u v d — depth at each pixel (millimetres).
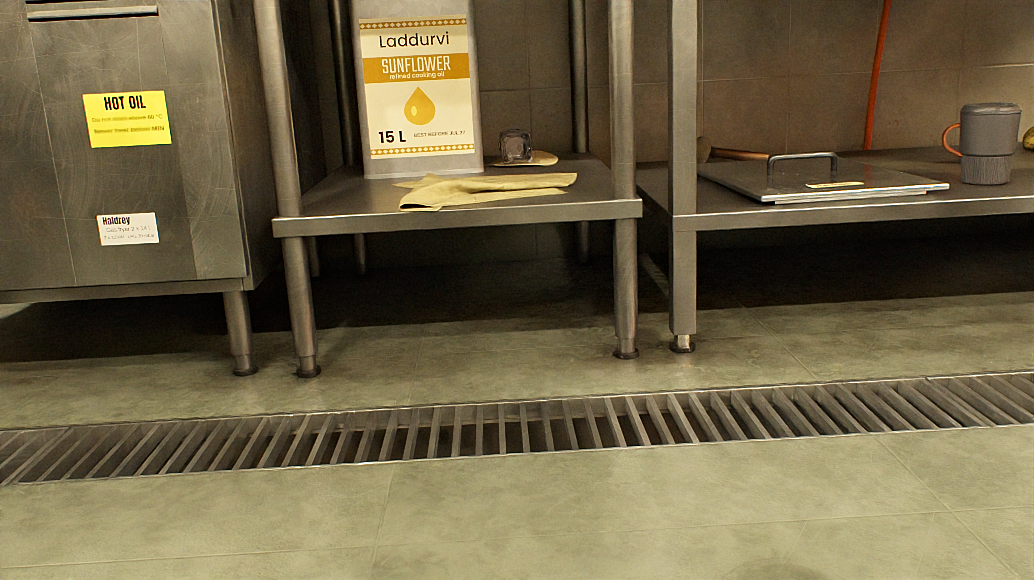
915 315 1570
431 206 1374
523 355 1468
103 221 1317
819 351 1415
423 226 1353
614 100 1324
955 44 2037
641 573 845
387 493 1026
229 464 1276
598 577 842
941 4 2013
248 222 1362
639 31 2009
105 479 1099
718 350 1444
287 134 1323
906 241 2127
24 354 1611
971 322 1517
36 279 1337
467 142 1729
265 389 1375
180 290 1368
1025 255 1940
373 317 1729
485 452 1282
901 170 1709
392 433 1206
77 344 1654
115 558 919
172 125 1285
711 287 1816
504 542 911
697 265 2001
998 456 1039
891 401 1243
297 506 1007
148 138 1288
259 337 1639
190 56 1260
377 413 1276
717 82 2044
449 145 1727
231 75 1315
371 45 1666
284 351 1552
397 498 1014
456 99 1706
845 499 961
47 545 951
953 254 1981
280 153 1325
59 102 1272
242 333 1423
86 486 1083
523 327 1617
